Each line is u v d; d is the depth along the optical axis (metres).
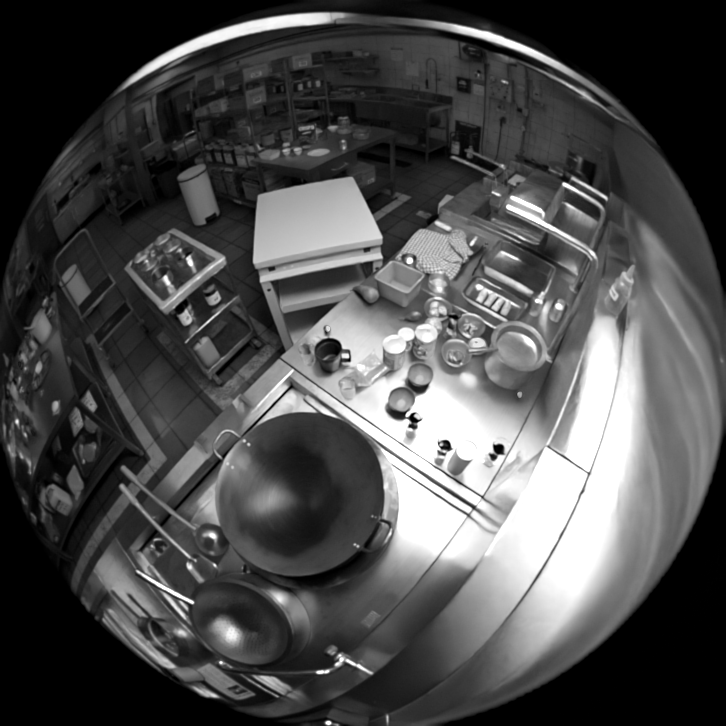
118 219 3.705
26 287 1.990
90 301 2.065
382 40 2.873
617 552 0.231
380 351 1.232
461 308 1.330
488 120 3.319
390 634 0.529
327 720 0.207
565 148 2.863
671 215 0.370
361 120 4.343
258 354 2.254
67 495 1.368
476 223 1.570
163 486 0.966
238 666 0.595
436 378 1.158
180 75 3.867
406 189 3.437
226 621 0.683
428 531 0.916
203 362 1.933
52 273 3.650
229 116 2.627
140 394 2.119
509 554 0.444
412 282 1.371
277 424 0.978
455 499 0.949
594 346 0.658
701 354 0.210
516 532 0.464
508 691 0.131
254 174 3.001
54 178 2.634
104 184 3.283
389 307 1.348
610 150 2.059
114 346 2.409
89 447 1.516
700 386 0.196
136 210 4.055
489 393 1.112
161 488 0.961
